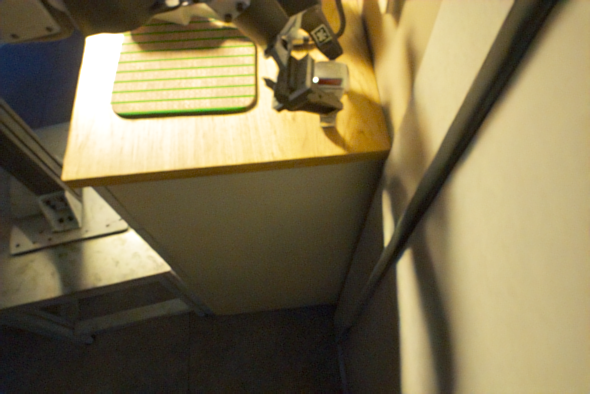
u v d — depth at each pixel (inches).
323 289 41.34
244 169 18.45
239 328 49.40
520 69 8.25
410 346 18.44
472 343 11.84
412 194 14.32
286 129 18.78
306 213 24.37
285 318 49.78
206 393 46.37
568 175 7.15
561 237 7.50
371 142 18.35
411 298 17.52
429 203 14.49
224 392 46.38
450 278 13.03
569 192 7.17
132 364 47.88
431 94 11.78
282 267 33.47
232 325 49.57
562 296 7.62
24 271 33.64
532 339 8.74
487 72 8.99
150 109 19.21
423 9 13.26
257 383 46.71
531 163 8.22
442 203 13.06
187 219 23.49
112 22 13.92
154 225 23.78
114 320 44.74
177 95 19.55
